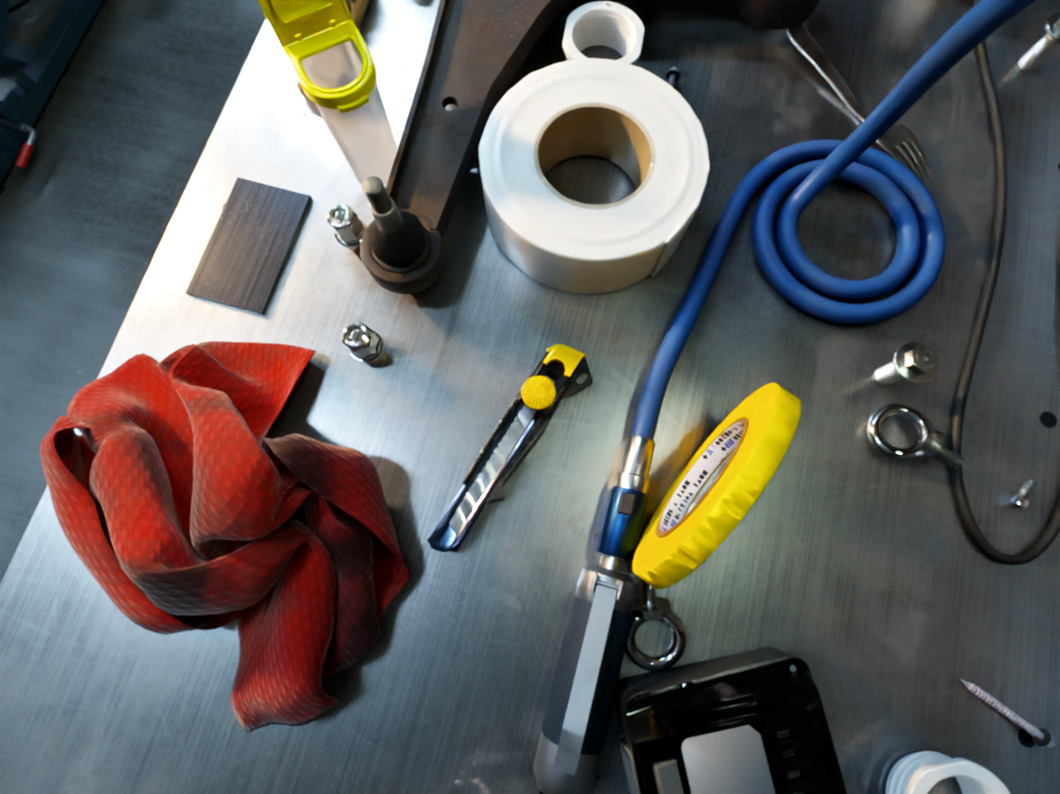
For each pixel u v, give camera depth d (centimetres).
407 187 38.5
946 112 44.3
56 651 34.9
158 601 29.7
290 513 30.4
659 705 30.0
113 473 31.6
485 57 40.9
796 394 39.0
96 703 34.3
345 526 32.4
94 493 32.7
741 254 41.4
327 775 33.5
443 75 40.5
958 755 34.0
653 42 45.6
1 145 138.2
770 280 40.1
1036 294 40.9
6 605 35.5
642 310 40.3
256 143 43.2
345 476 32.1
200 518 29.0
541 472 37.7
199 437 30.5
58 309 135.1
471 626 35.4
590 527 36.9
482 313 40.2
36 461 126.9
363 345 36.0
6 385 130.8
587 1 43.5
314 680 31.3
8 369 131.6
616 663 32.1
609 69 38.6
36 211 140.9
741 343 39.9
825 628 35.6
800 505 37.3
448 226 41.7
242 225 41.1
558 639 35.3
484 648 35.2
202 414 31.5
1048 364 39.7
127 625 35.3
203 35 153.4
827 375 39.4
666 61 45.2
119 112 147.6
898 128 42.8
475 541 36.6
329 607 32.3
